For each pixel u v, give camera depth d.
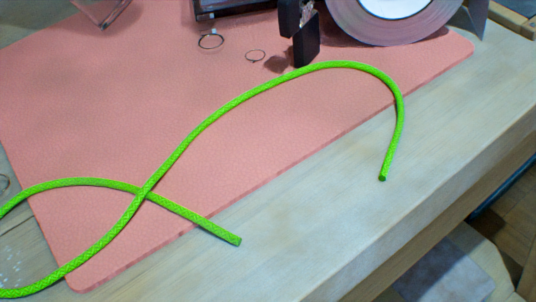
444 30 0.521
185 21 0.571
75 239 0.390
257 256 0.373
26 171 0.442
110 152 0.448
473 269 1.062
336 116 0.452
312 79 0.487
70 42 0.568
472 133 0.431
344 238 0.376
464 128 0.436
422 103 0.460
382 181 0.407
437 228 0.538
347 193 0.402
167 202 0.399
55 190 0.425
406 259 0.525
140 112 0.478
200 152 0.438
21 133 0.476
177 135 0.454
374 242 0.375
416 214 0.396
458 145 0.424
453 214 0.548
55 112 0.491
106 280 0.368
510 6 0.531
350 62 0.490
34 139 0.468
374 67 0.483
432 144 0.427
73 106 0.494
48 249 0.391
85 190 0.422
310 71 0.492
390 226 0.380
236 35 0.544
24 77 0.534
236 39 0.540
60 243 0.389
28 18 0.622
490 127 0.434
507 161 0.579
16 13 0.634
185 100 0.484
